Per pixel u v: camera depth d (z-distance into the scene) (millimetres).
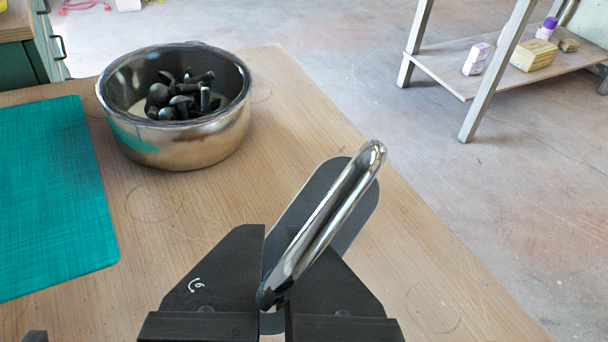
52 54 934
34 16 792
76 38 2375
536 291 1419
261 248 180
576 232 1623
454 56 2147
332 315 134
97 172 574
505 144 1982
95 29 2464
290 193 576
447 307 471
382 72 2365
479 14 3054
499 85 1977
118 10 2646
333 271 169
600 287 1451
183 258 490
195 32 2531
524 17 1537
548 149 1981
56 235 497
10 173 561
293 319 131
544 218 1663
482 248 1531
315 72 2309
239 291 152
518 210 1683
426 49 2178
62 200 535
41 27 867
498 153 1930
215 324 126
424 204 581
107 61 2230
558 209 1703
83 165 582
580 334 1320
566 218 1671
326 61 2403
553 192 1773
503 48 1637
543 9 3220
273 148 640
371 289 480
